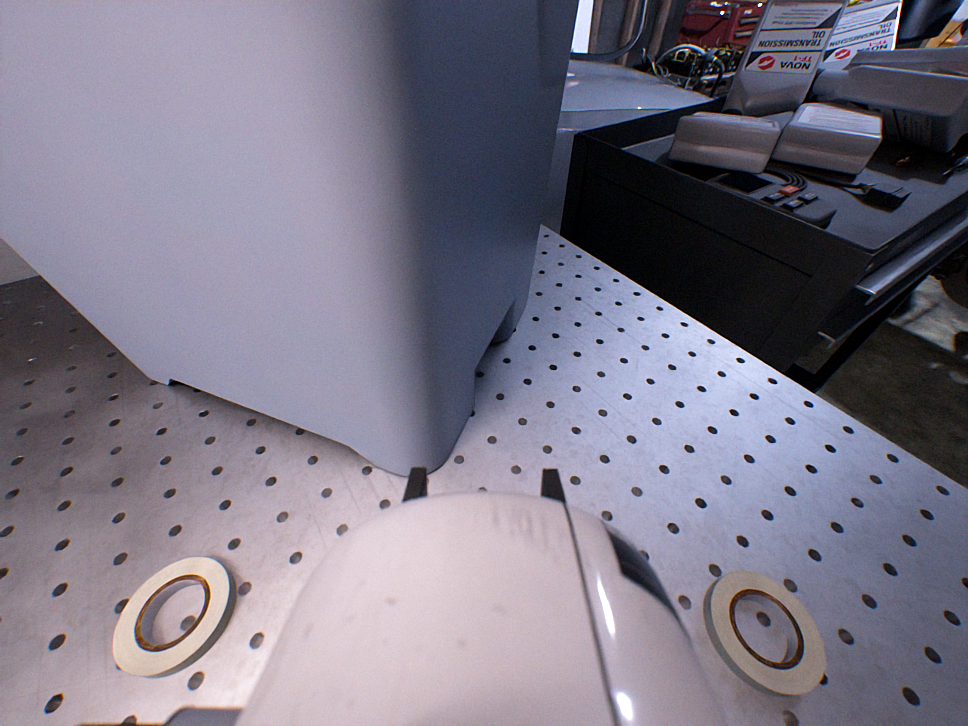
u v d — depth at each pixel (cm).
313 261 12.5
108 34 9.4
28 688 17.0
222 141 10.4
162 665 16.9
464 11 10.7
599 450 25.2
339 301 13.5
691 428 26.4
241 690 17.0
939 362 154.4
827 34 74.4
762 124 59.8
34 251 20.2
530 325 33.5
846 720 16.4
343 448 25.2
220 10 8.0
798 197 53.9
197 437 25.7
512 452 25.1
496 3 12.3
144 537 21.3
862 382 147.0
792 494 23.6
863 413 137.1
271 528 21.7
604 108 101.6
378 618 5.6
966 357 156.3
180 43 8.9
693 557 20.8
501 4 12.7
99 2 8.9
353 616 5.7
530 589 5.8
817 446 25.5
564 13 19.4
